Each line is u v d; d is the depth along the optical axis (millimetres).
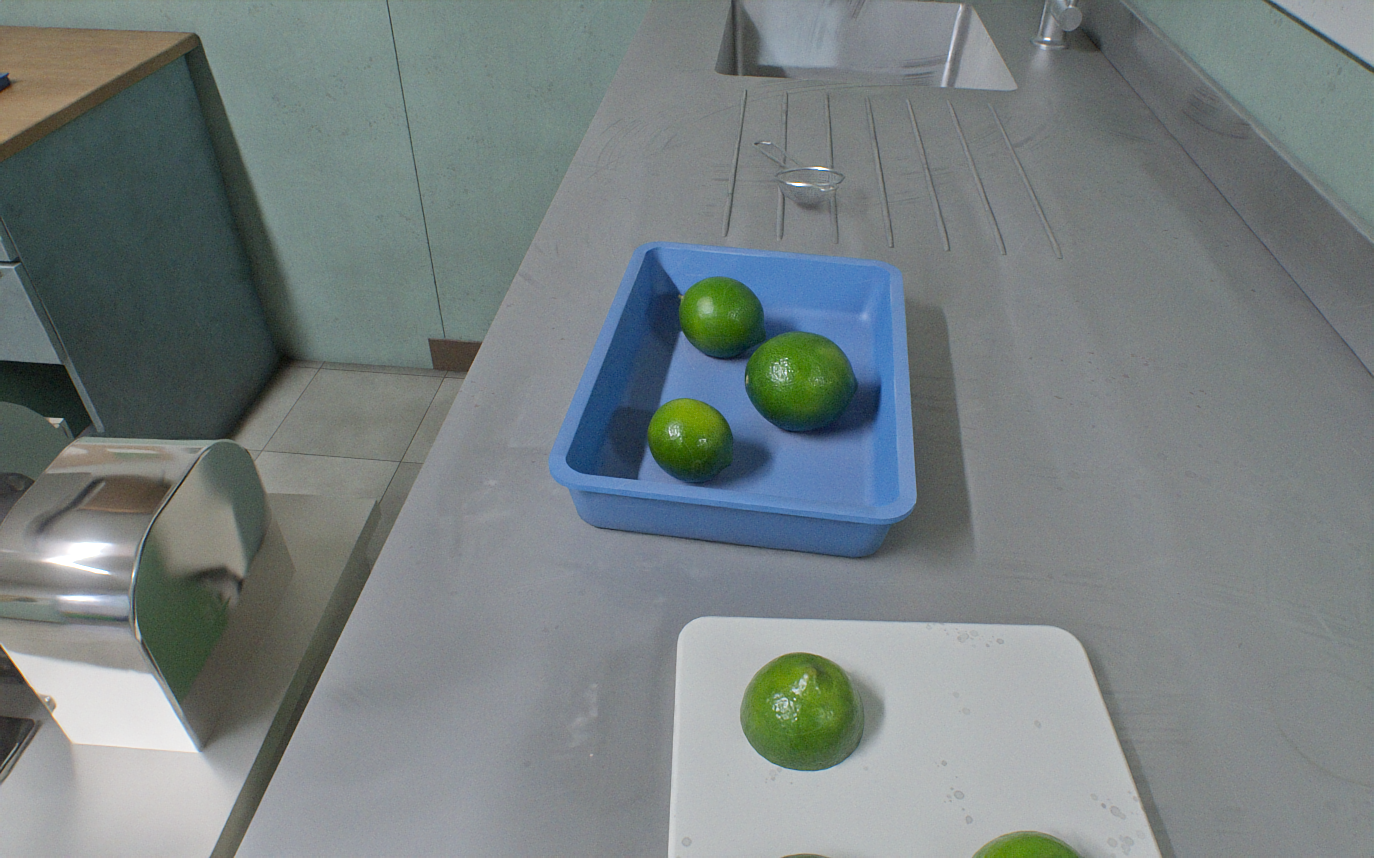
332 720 402
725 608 456
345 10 1653
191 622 779
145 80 1597
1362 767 393
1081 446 561
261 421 1984
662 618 451
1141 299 700
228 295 1907
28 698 843
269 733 825
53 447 877
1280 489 533
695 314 593
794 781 369
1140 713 413
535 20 1635
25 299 1379
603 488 458
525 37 1656
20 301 1382
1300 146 750
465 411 575
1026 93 1063
